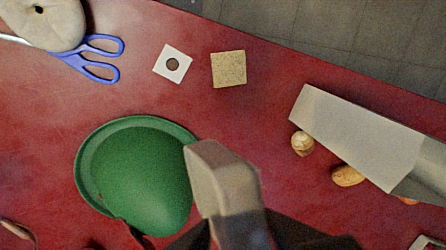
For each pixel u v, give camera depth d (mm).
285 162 582
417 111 628
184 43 433
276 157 570
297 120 507
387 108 600
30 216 476
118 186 406
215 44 447
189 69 451
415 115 631
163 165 423
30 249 501
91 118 440
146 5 399
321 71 519
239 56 462
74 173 455
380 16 1625
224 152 155
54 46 347
